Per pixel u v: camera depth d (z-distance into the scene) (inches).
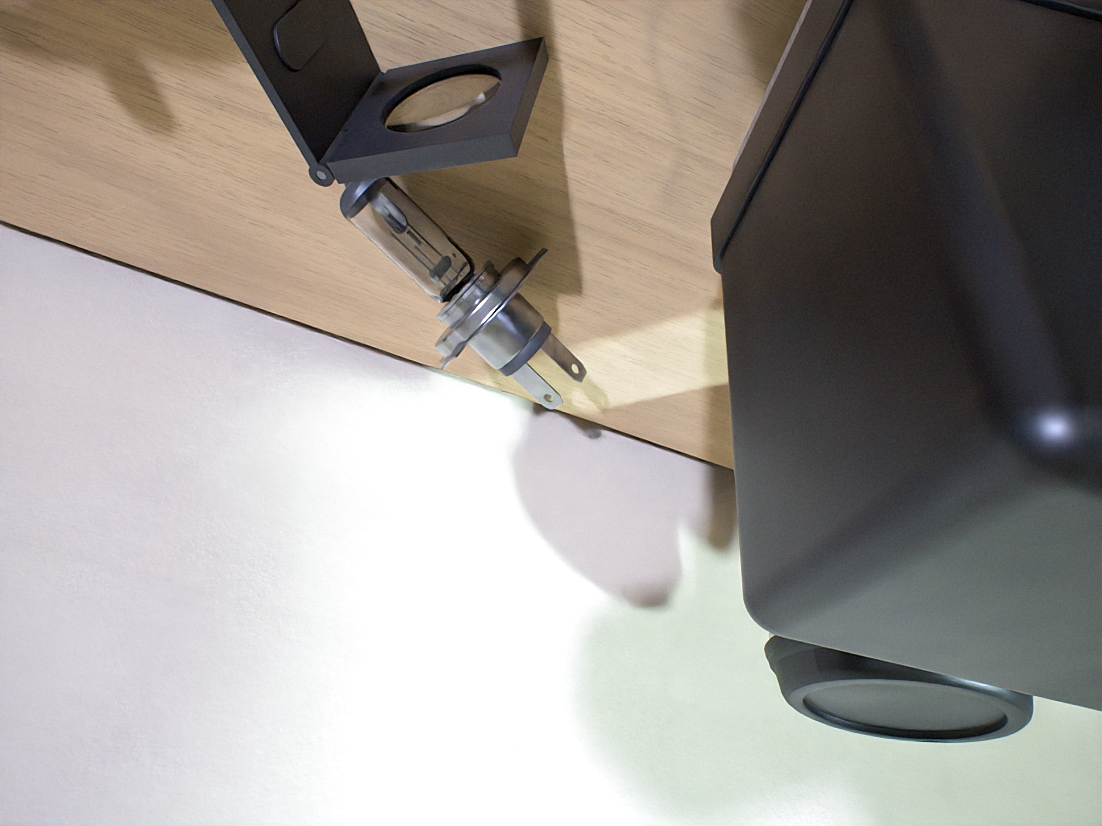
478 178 6.78
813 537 2.49
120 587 7.48
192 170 7.33
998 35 2.78
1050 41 2.84
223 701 7.23
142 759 6.71
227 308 9.97
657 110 5.85
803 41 3.71
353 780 7.25
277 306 9.12
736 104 5.68
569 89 5.82
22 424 8.06
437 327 8.92
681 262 7.26
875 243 2.48
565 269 7.64
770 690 9.65
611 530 10.20
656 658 9.29
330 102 5.18
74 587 7.32
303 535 8.51
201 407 8.98
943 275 2.02
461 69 5.55
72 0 5.90
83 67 6.46
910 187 2.31
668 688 9.11
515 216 7.11
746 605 3.01
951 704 6.04
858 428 2.32
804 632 2.82
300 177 7.16
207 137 6.92
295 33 4.71
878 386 2.25
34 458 7.90
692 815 8.30
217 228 8.03
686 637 9.64
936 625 2.49
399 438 9.78
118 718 6.83
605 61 5.56
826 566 2.41
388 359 10.50
